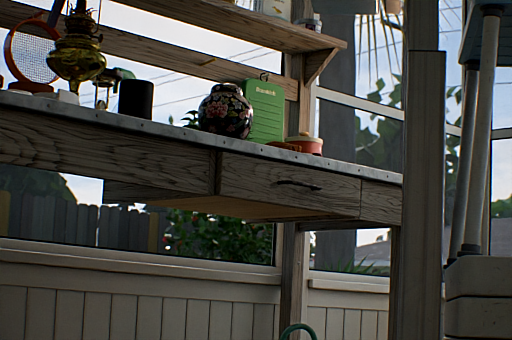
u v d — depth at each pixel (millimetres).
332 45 3102
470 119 2384
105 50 2683
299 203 2503
